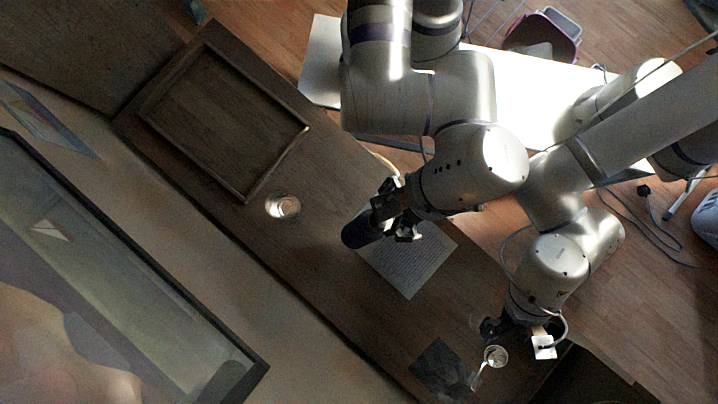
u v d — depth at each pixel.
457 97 0.607
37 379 0.305
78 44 1.026
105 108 1.253
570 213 0.764
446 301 1.159
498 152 0.541
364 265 1.168
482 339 1.149
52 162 0.701
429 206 0.639
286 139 1.194
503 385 1.137
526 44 1.997
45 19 0.917
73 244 0.503
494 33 1.970
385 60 0.607
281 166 1.195
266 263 1.168
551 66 1.399
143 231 0.743
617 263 1.906
